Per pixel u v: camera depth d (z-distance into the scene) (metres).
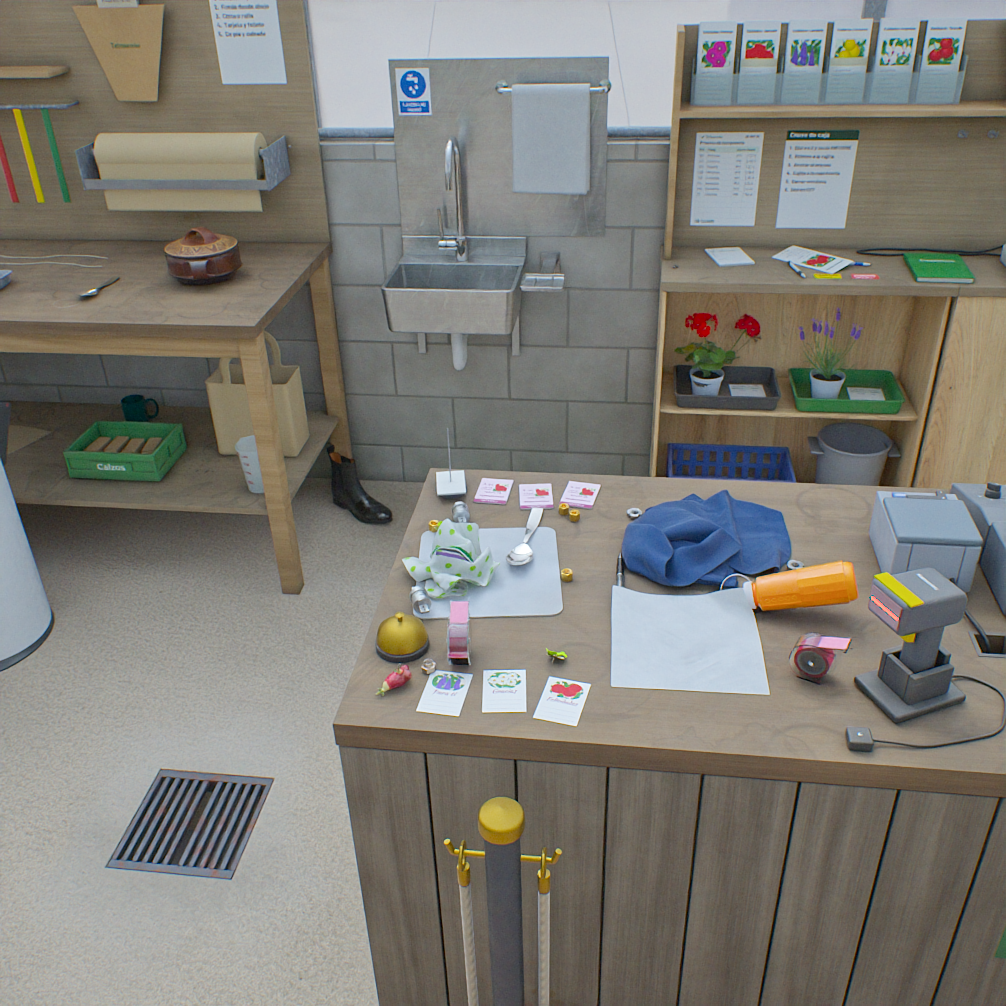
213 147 2.943
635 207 3.052
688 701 1.362
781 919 1.436
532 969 1.577
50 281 2.966
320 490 3.649
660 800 1.342
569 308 3.249
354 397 3.527
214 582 3.177
